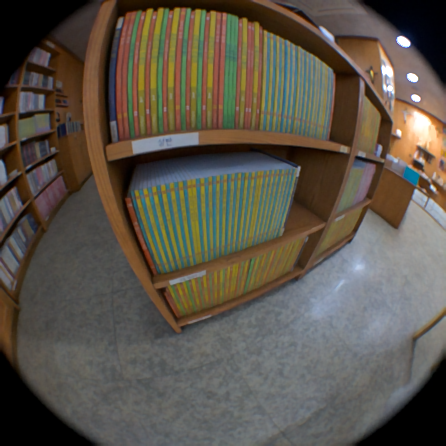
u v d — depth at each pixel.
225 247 0.385
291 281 0.758
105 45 0.070
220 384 0.370
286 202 0.392
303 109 0.260
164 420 0.206
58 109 1.113
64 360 0.246
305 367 0.396
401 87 0.964
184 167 0.310
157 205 0.254
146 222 0.261
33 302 0.380
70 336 0.368
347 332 0.480
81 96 1.786
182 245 0.326
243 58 0.163
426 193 1.683
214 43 0.137
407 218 1.379
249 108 0.223
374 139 0.460
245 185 0.309
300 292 0.700
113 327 0.493
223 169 0.301
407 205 0.960
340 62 0.198
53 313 0.413
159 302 0.361
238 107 0.216
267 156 0.419
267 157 0.408
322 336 0.497
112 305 0.581
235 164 0.332
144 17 0.063
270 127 0.259
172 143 0.191
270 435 0.157
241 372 0.412
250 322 0.589
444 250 0.685
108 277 0.705
